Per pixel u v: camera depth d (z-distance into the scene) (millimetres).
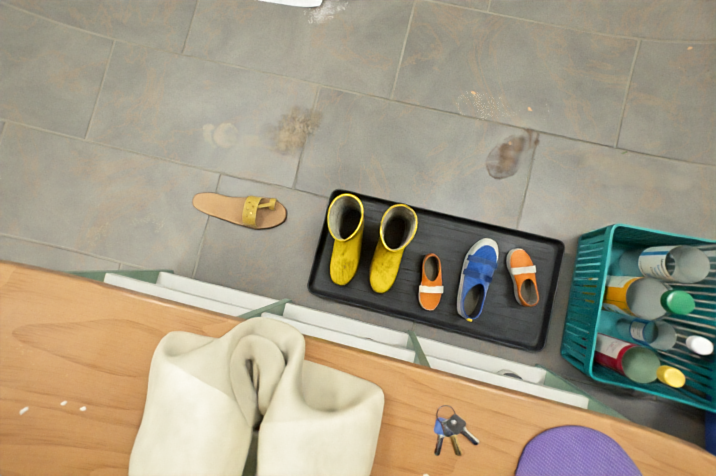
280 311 929
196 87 1099
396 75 1076
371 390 522
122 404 563
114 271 829
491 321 1000
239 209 1048
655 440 525
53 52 1127
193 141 1086
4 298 585
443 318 1006
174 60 1110
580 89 1046
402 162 1052
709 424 932
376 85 1074
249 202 1009
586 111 1040
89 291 580
